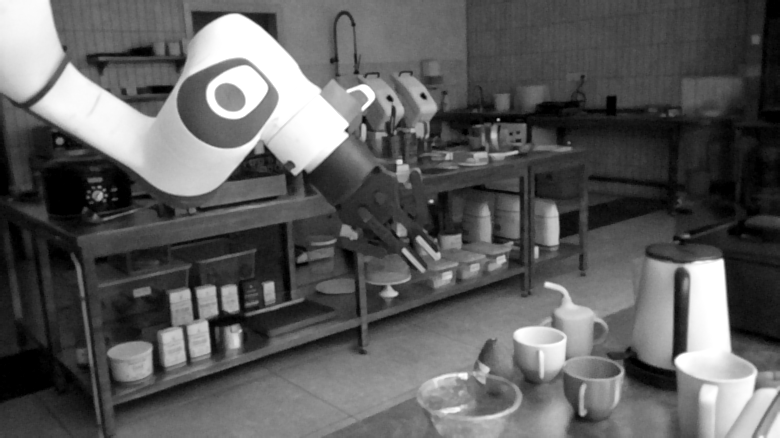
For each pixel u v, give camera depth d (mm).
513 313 4077
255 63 741
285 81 754
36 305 4664
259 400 3122
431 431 1071
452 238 4549
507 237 4880
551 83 7995
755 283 1348
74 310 3865
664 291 1169
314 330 3378
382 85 4692
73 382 3418
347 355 3574
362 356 3552
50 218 2991
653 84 7068
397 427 1088
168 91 6232
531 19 8067
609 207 6971
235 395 3184
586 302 4212
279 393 3181
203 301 3540
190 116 675
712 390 935
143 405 3133
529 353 1195
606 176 7644
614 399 1060
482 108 8732
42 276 3166
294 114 750
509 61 8404
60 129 735
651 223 6197
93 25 6030
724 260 1390
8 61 645
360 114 797
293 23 7253
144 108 6389
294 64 774
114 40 6153
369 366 3427
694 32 6678
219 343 3180
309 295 3925
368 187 796
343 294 3914
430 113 4816
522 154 4413
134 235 2737
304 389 3209
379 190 792
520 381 1228
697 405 971
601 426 1065
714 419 963
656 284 1179
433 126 8015
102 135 741
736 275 1373
